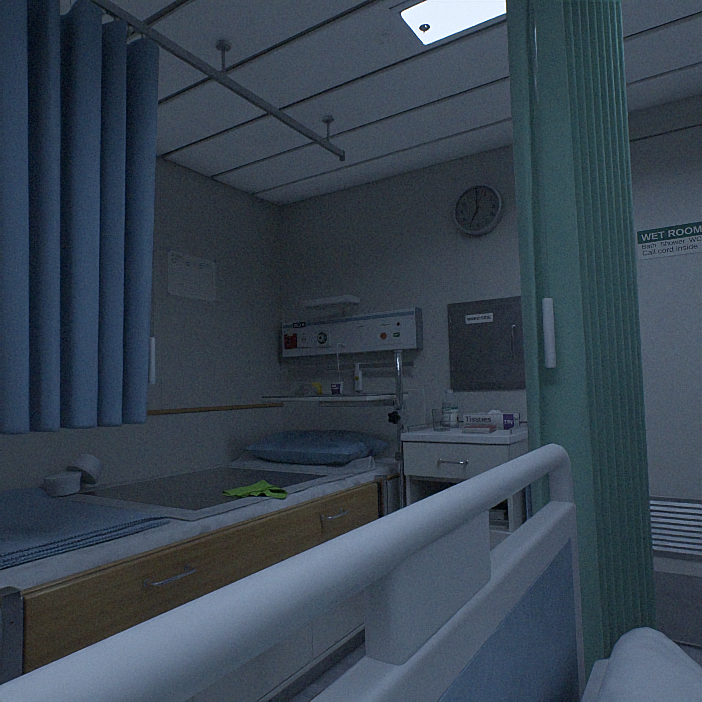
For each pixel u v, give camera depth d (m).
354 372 2.841
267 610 0.232
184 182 2.642
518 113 0.987
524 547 0.564
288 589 0.247
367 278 2.886
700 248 2.070
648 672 0.562
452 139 2.422
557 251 0.956
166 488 1.992
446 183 2.660
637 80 2.018
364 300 2.890
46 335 1.133
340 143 2.432
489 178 2.542
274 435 2.641
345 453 2.335
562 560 0.682
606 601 0.937
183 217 2.623
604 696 0.552
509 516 2.000
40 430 1.132
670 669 0.578
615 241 1.110
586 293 0.975
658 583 2.099
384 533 0.328
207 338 2.706
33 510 1.585
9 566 1.127
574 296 0.942
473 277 2.564
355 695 0.298
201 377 2.658
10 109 1.103
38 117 1.204
